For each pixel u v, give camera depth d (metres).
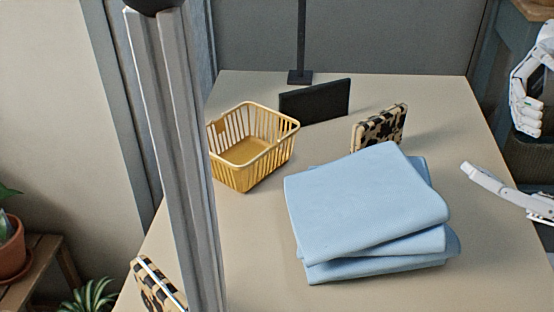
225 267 0.668
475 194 0.774
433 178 0.810
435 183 0.799
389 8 1.518
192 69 0.193
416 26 1.543
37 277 0.985
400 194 0.643
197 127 0.203
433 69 1.627
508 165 1.510
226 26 1.623
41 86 0.850
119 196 1.002
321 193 0.707
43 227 1.097
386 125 0.824
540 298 0.609
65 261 1.096
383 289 0.629
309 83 1.091
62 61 0.812
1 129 0.926
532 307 0.599
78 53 0.798
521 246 0.681
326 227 0.644
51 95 0.859
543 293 0.615
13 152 0.960
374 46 1.602
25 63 0.824
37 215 1.073
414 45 1.583
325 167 0.758
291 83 1.097
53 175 0.987
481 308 0.601
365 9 1.529
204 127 0.215
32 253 1.015
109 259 1.142
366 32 1.575
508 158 1.500
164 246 0.704
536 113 0.755
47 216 1.071
